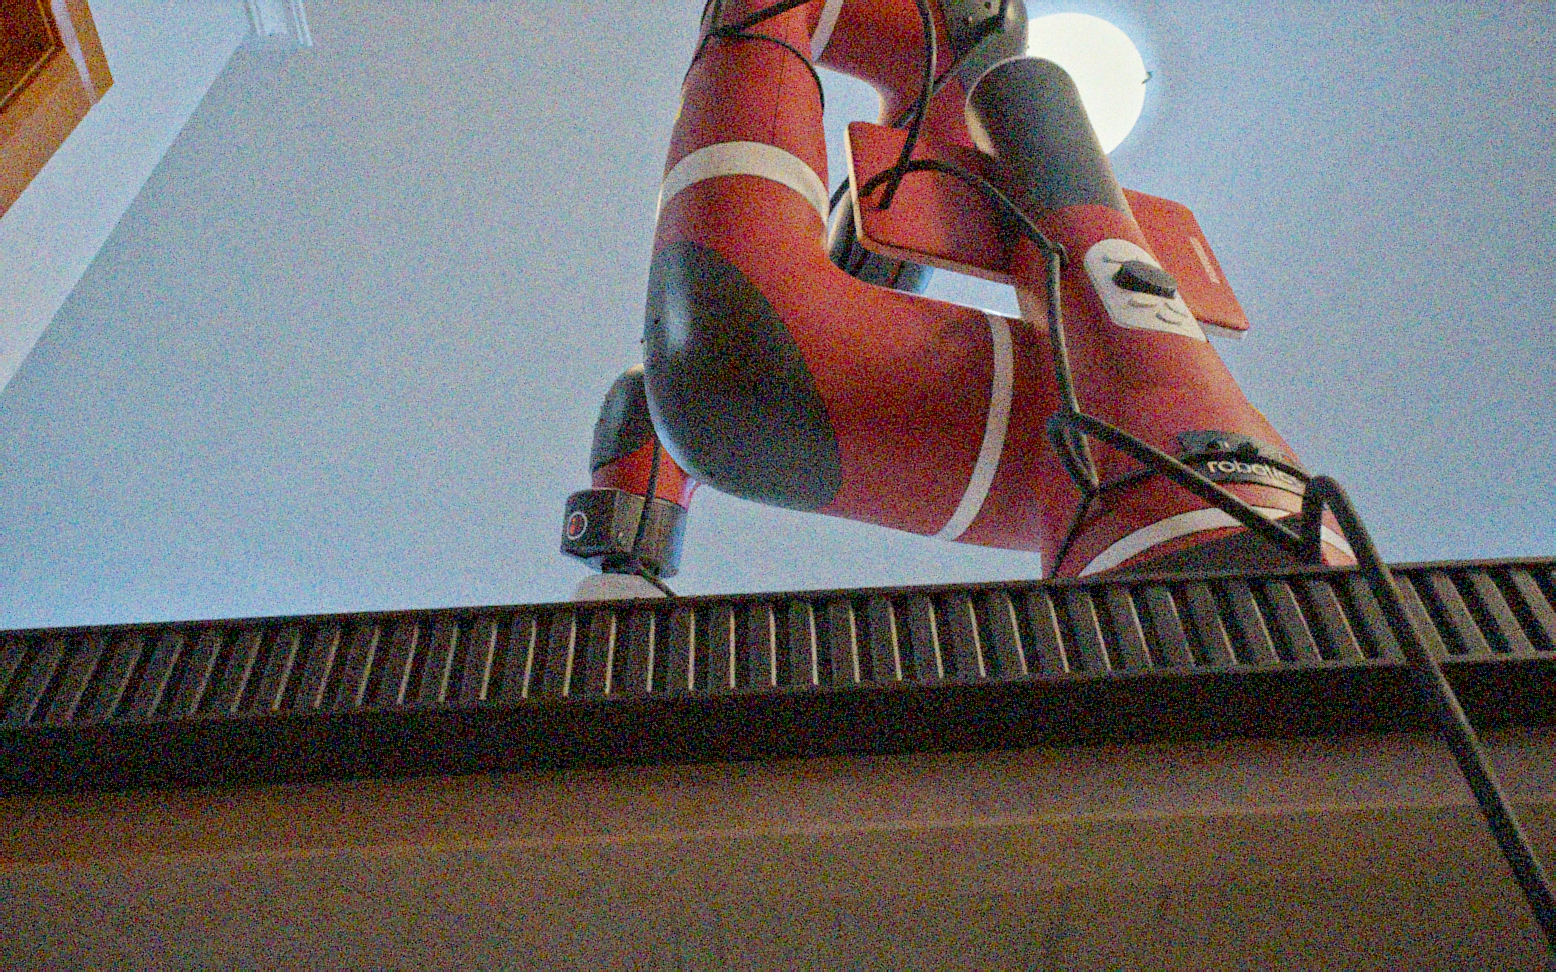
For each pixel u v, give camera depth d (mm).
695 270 832
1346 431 2877
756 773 472
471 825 462
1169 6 2388
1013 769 468
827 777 470
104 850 462
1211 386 700
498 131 2499
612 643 468
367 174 2542
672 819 460
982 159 1001
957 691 445
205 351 2744
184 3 2056
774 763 475
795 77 966
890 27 1093
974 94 1051
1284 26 2409
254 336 2726
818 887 470
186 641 482
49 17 1663
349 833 462
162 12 1980
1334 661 444
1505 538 3037
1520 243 2643
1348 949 551
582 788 471
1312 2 2386
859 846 458
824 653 463
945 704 448
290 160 2526
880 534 3013
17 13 1654
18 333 1568
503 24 2393
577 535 1207
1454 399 2836
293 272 2650
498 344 2742
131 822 470
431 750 457
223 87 2450
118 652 476
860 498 813
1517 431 2881
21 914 472
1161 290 780
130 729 450
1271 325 2737
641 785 471
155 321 2705
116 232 2601
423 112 2478
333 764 460
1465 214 2609
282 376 2777
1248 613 463
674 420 802
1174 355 722
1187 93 2473
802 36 1010
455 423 2843
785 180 890
